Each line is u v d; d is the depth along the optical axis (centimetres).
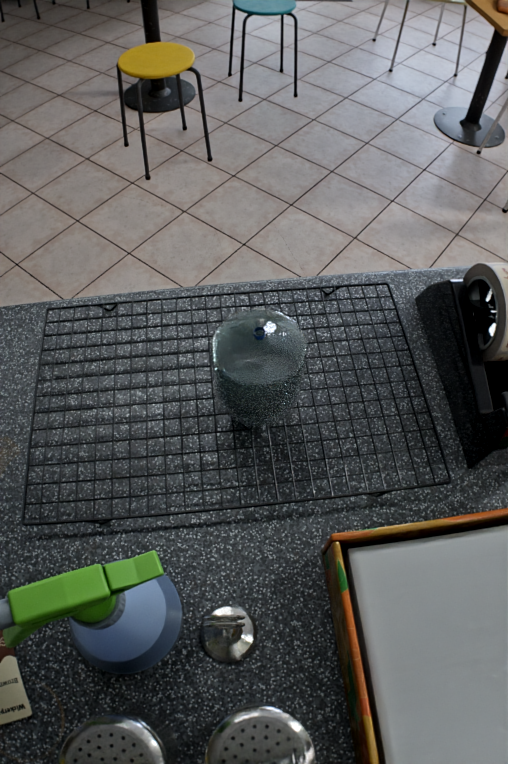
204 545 47.3
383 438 53.6
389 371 58.1
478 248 194.4
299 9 317.5
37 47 284.3
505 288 46.8
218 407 55.1
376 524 48.7
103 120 235.8
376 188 211.5
